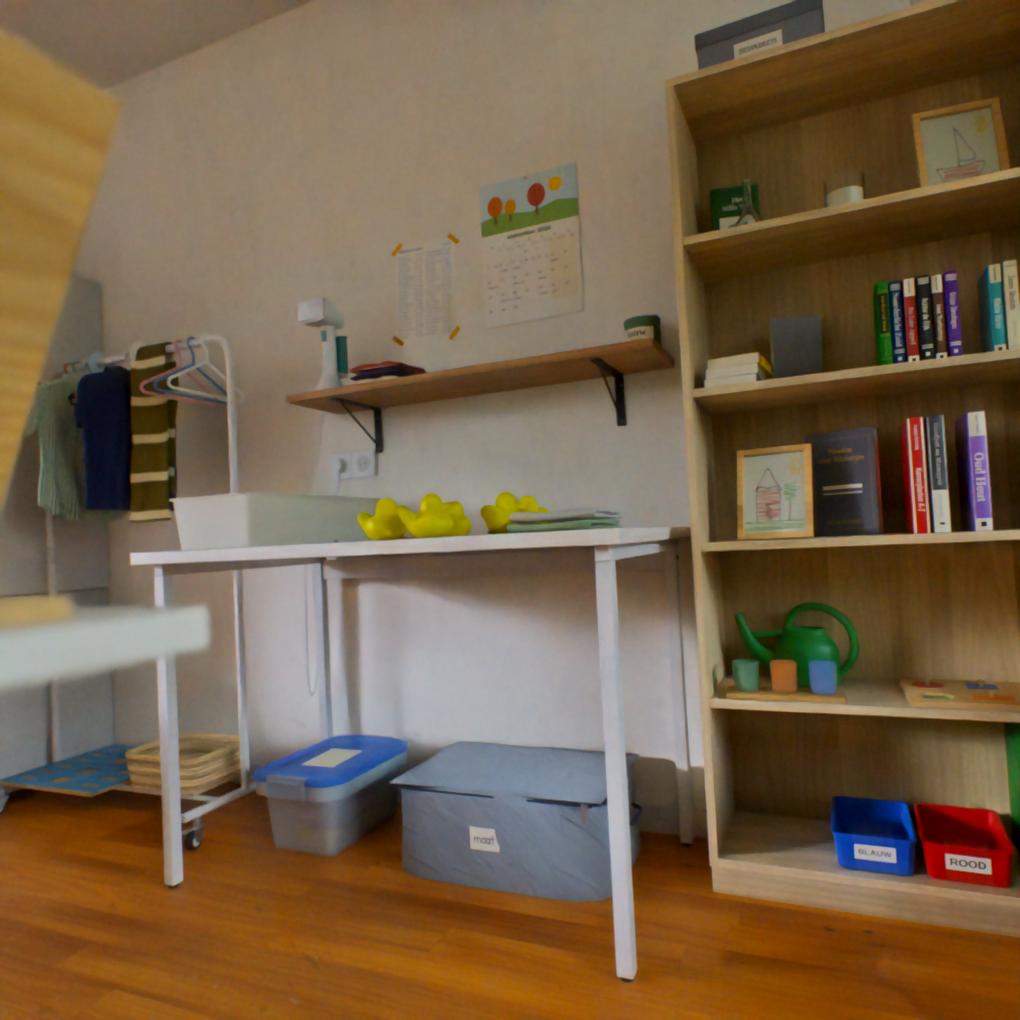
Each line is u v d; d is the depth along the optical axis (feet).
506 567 6.659
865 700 4.931
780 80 5.313
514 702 6.842
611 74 6.520
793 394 5.332
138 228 8.941
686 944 4.549
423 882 5.553
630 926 4.185
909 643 5.493
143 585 8.844
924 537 4.649
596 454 6.541
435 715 7.184
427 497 4.841
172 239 8.705
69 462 7.646
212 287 8.437
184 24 8.138
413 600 7.299
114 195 9.120
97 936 4.995
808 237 5.254
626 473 6.428
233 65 8.340
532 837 5.280
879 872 4.815
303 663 7.849
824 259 5.708
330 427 7.735
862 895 4.799
